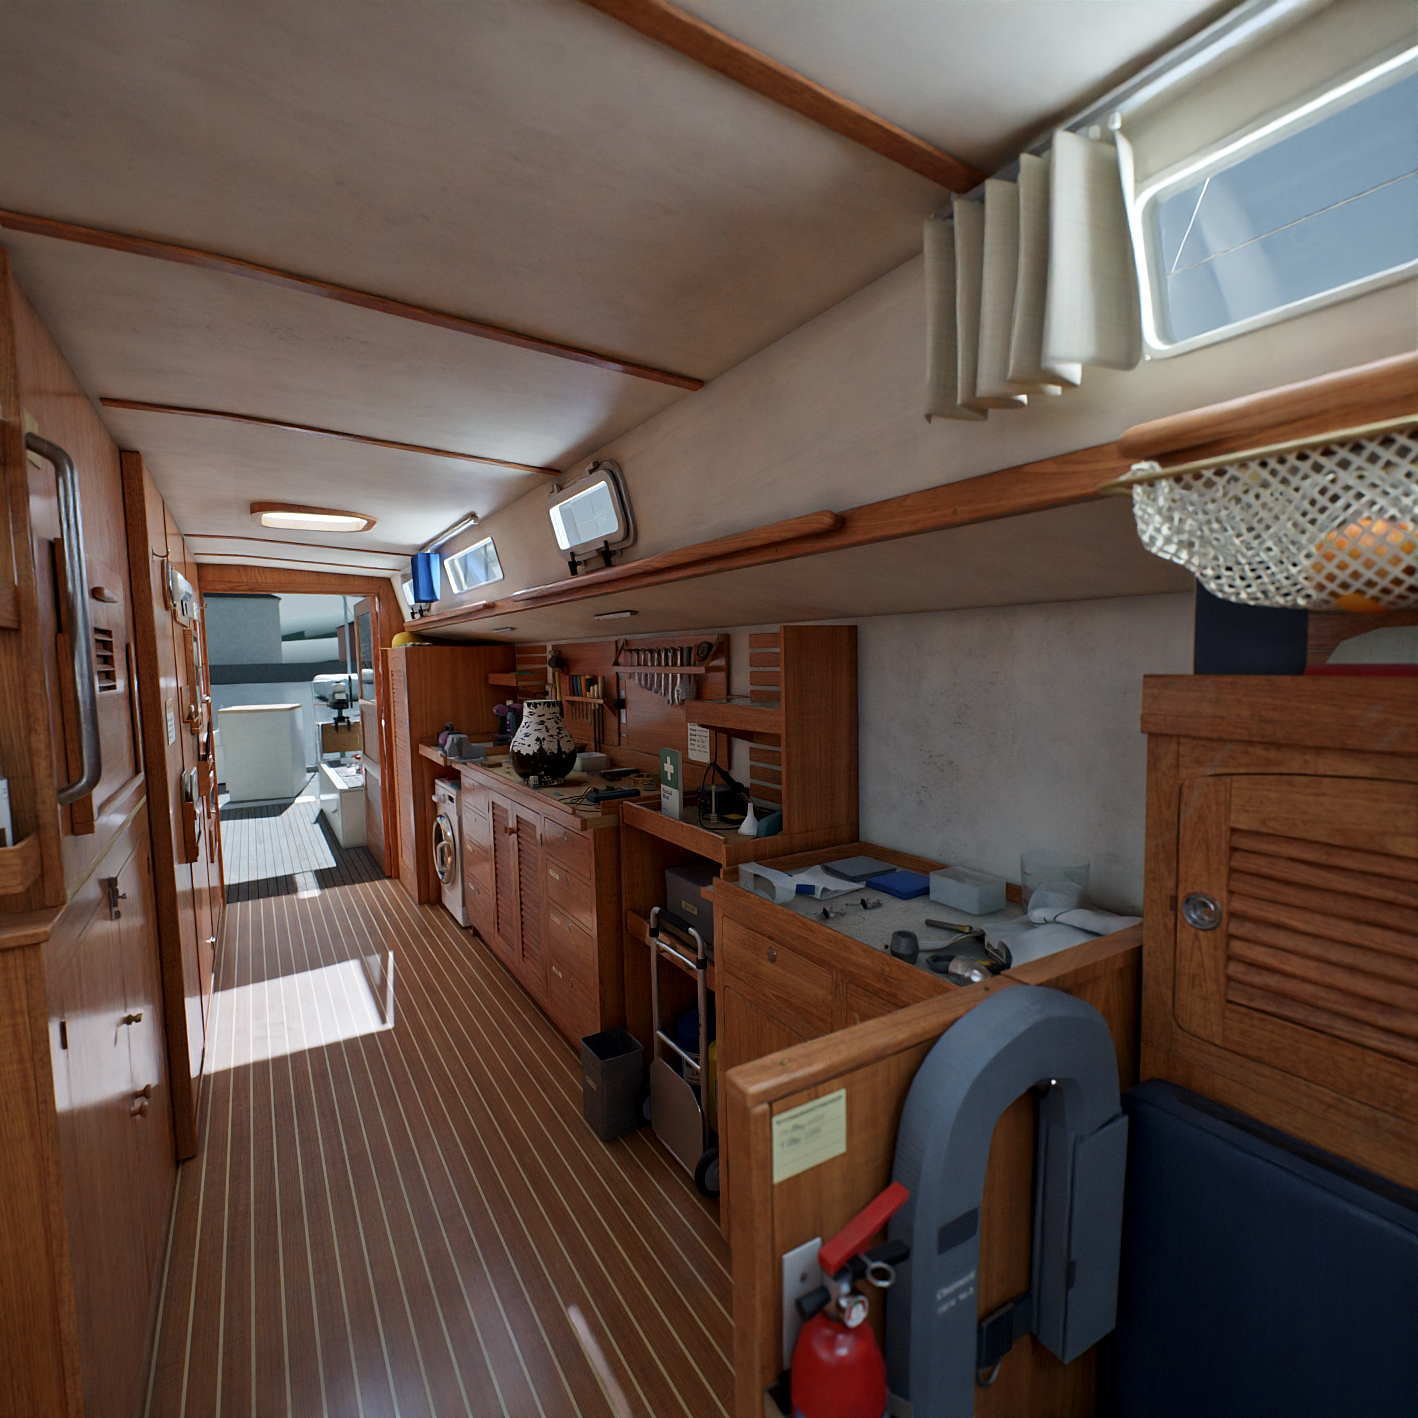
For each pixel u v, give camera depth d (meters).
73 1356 1.040
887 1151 0.771
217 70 0.729
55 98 0.761
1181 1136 0.864
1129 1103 0.918
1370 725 0.747
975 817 1.702
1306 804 0.808
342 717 7.563
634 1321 1.598
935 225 0.867
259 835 6.207
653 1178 2.034
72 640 1.083
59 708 1.180
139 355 1.395
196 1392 1.464
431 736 4.333
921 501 1.117
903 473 1.143
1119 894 1.426
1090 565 1.213
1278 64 0.659
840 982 1.387
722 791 2.277
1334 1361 0.744
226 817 6.969
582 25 0.666
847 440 1.214
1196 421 0.747
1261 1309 0.797
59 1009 1.064
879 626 1.924
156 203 0.938
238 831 6.374
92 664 1.100
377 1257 1.786
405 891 4.612
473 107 0.767
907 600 1.685
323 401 1.631
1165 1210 0.881
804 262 1.031
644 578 1.903
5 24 0.673
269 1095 2.466
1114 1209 0.886
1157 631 1.338
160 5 0.657
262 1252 1.809
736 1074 0.703
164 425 1.804
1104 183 0.746
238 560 4.177
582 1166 2.088
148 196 0.924
